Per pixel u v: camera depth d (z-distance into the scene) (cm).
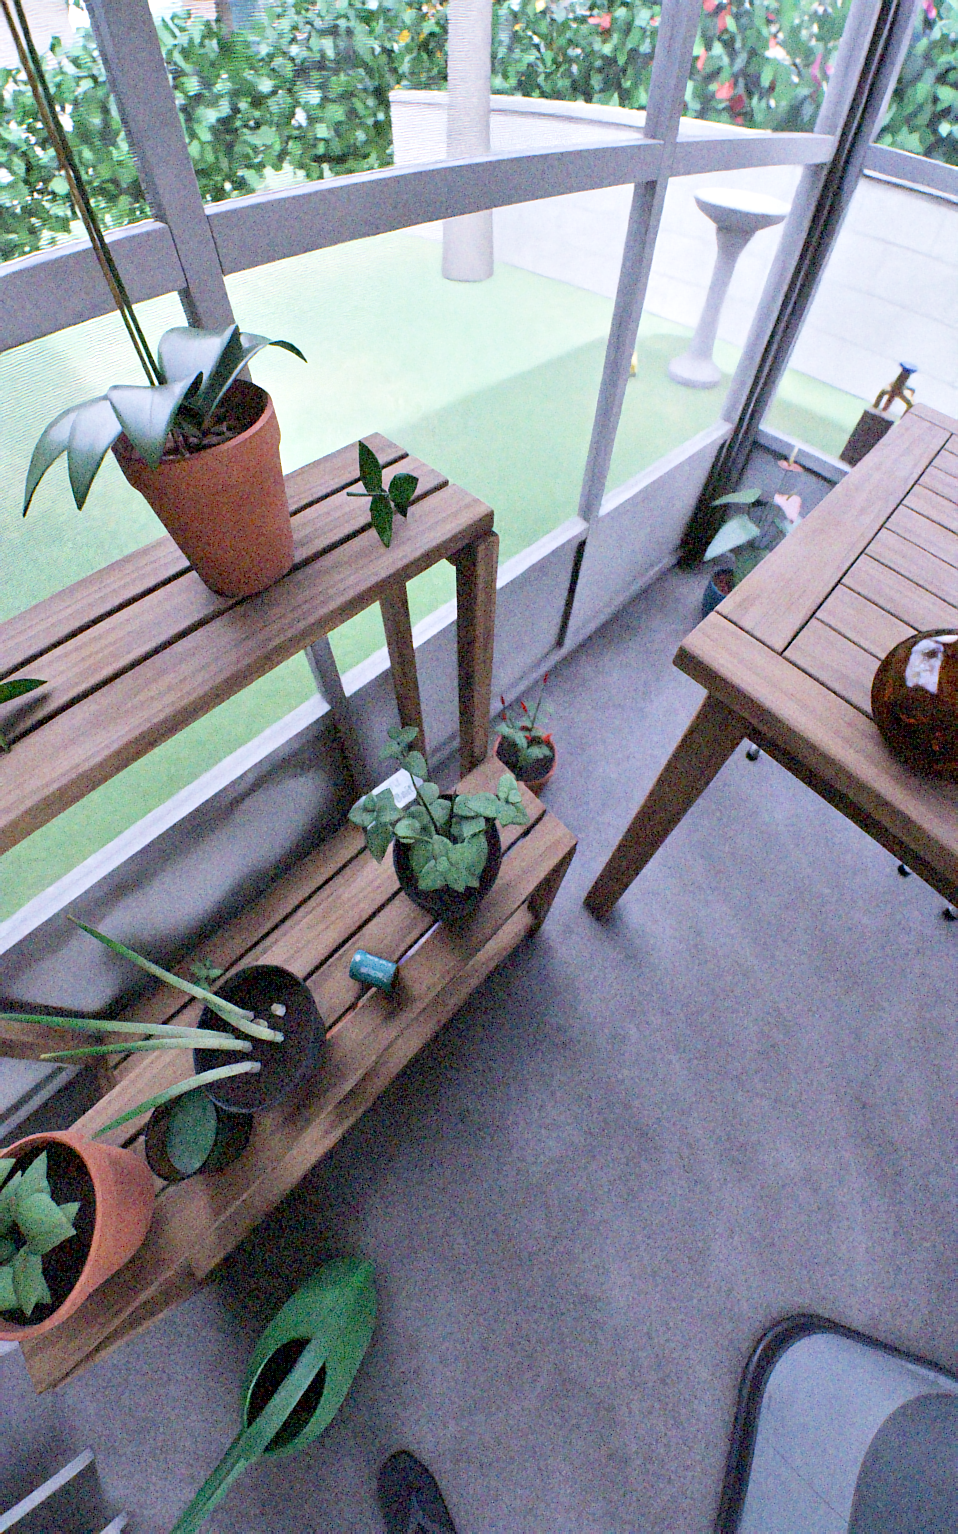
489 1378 69.3
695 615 155.4
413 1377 69.4
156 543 44.6
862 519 56.8
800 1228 77.7
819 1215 78.5
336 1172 83.4
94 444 27.0
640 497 121.1
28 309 32.2
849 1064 90.5
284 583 41.3
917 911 105.6
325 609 39.5
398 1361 70.4
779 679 43.5
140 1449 63.5
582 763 126.9
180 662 36.7
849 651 45.3
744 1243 77.1
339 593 40.5
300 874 98.3
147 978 92.8
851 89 82.0
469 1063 92.3
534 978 100.2
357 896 66.3
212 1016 49.4
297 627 38.5
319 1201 81.2
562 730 132.3
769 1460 56.2
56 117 19.7
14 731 33.5
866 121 86.0
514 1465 63.8
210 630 38.5
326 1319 55.6
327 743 91.6
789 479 139.0
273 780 86.5
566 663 144.7
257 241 39.6
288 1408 48.4
